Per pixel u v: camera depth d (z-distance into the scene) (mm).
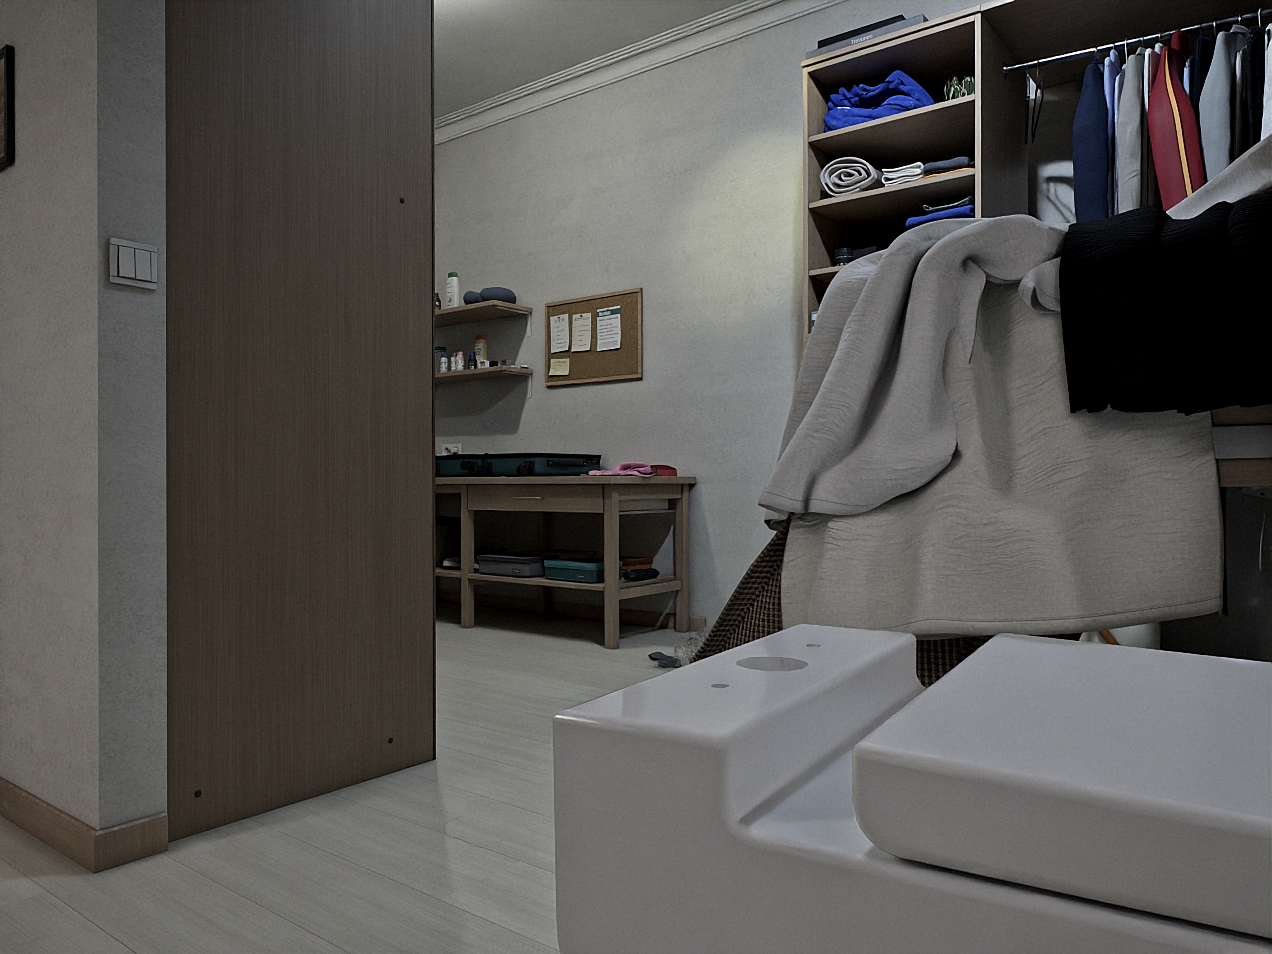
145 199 1683
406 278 2186
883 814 471
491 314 4867
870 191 3070
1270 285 917
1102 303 968
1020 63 3006
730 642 1202
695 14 3989
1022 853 435
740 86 4028
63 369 1711
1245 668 700
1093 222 1064
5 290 1896
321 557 2000
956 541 978
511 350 4915
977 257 1069
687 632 4150
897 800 467
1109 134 2667
